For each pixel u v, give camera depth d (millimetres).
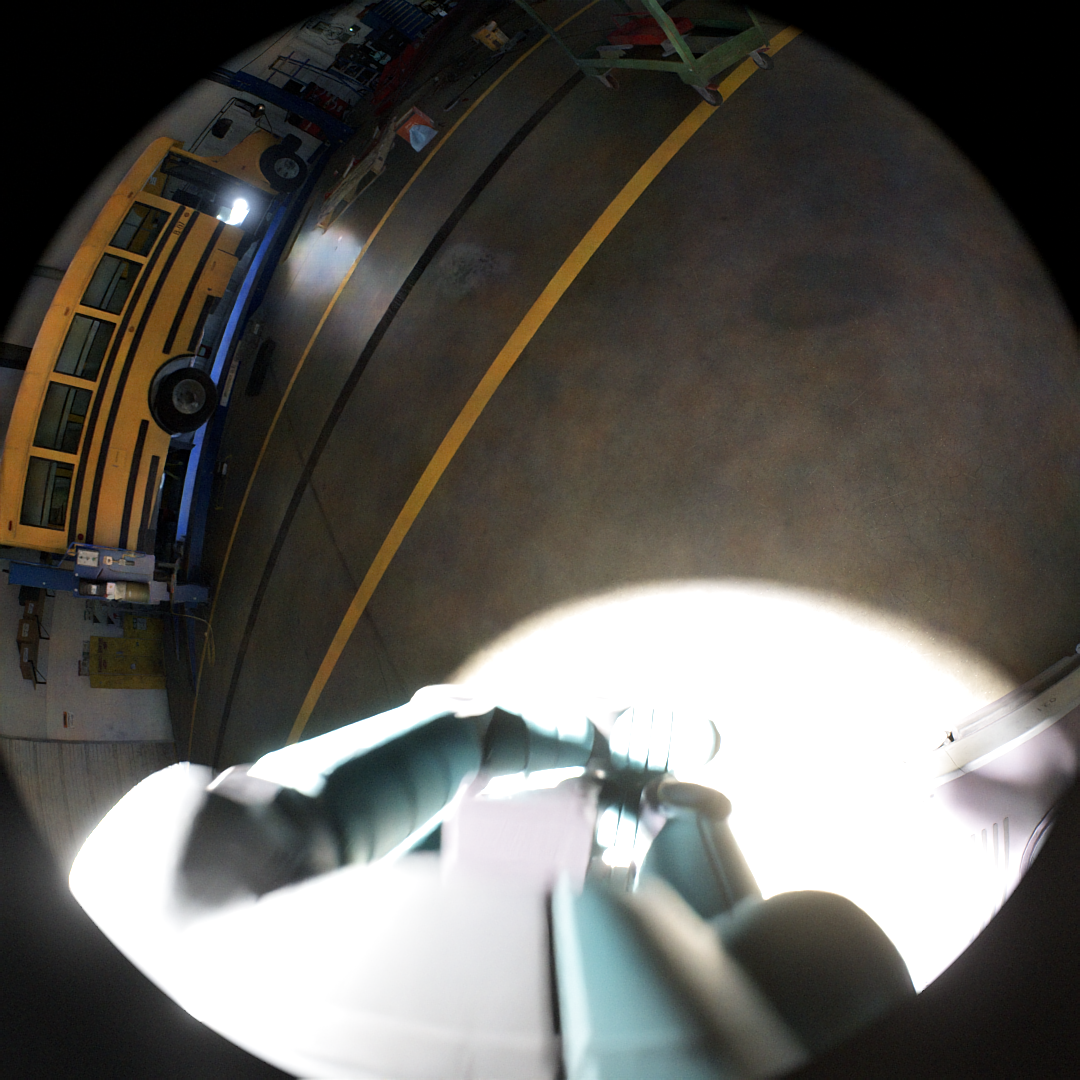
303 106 3537
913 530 714
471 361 1602
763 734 855
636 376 1161
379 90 3491
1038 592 515
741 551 944
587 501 1213
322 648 2057
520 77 1881
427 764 95
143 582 3274
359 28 4055
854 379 808
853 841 678
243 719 2888
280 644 2429
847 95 718
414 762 92
